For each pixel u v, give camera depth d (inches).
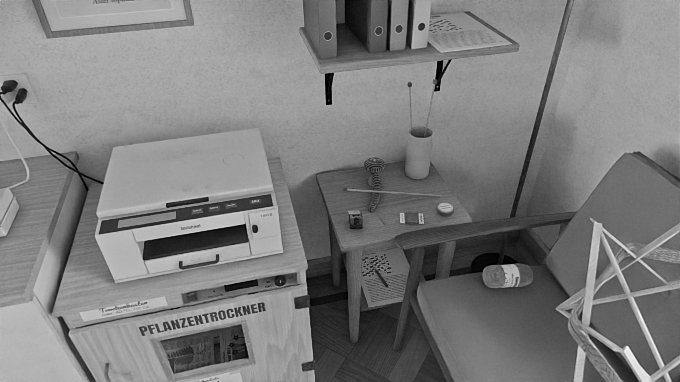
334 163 69.35
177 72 56.02
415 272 59.13
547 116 73.93
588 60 65.32
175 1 50.70
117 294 45.41
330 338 71.62
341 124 65.72
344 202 63.07
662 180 48.38
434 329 53.71
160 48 53.96
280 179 60.01
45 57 51.61
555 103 72.78
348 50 50.14
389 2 47.41
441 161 74.10
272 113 62.17
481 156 75.51
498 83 68.03
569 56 68.26
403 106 66.44
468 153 74.48
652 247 30.11
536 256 84.04
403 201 63.08
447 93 66.93
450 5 59.34
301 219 74.16
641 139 58.70
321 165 68.99
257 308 50.25
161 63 54.97
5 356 45.51
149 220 43.91
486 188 80.05
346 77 61.70
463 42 51.33
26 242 45.60
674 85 53.12
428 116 63.77
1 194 47.04
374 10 46.74
